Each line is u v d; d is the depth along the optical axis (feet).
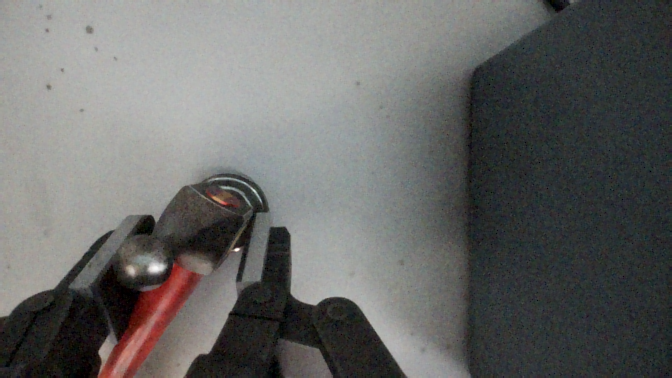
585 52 0.311
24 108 0.445
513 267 0.404
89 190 0.454
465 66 0.528
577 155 0.317
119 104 0.460
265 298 0.273
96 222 0.455
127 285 0.214
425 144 0.518
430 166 0.519
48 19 0.450
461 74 0.527
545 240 0.355
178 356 0.467
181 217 0.297
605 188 0.289
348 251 0.500
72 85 0.453
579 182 0.314
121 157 0.460
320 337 0.249
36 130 0.446
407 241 0.513
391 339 0.508
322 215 0.496
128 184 0.461
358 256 0.502
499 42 0.537
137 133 0.463
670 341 0.238
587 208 0.306
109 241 0.343
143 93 0.465
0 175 0.440
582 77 0.313
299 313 0.288
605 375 0.285
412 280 0.513
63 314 0.260
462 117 0.527
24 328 0.248
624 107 0.274
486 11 0.534
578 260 0.314
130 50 0.463
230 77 0.480
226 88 0.479
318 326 0.258
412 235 0.514
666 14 0.244
